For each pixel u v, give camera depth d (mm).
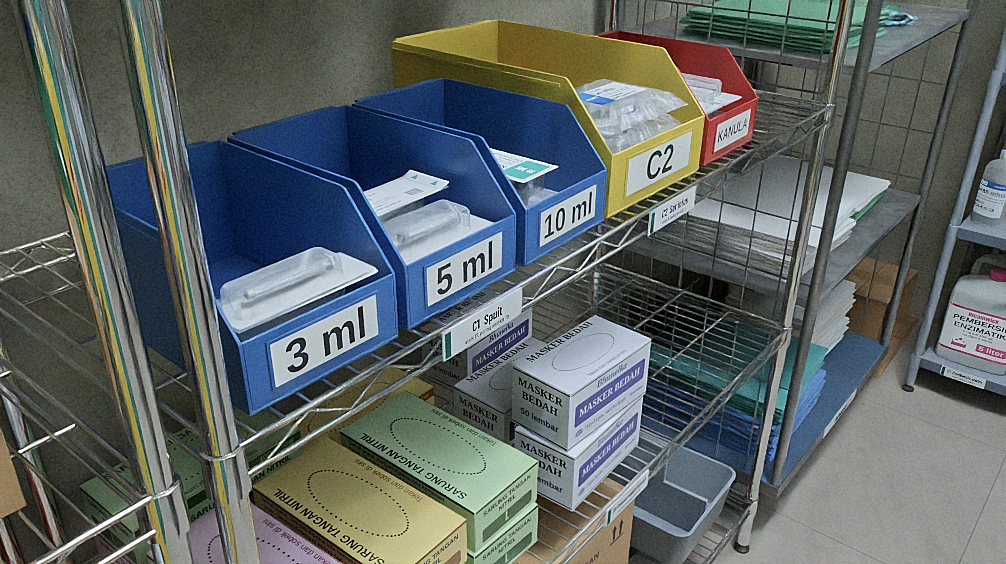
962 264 2650
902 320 2717
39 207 904
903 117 2606
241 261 834
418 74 1066
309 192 722
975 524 1933
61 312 959
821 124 1370
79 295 970
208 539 913
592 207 907
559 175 952
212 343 537
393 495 977
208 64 1009
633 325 2183
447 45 1154
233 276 805
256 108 1081
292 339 620
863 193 1977
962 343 2289
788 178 2063
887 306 2734
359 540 914
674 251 1786
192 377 546
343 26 1150
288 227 765
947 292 2711
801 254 1507
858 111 1405
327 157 903
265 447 1053
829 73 1359
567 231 880
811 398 1971
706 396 1890
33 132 876
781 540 1883
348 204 691
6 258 893
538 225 832
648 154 970
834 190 1471
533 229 828
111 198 460
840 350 2270
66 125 426
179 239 498
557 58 1170
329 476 1006
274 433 1078
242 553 619
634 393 1195
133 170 735
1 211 875
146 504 537
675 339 2023
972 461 2132
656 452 1825
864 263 2666
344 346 665
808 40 1467
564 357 1134
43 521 970
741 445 1871
